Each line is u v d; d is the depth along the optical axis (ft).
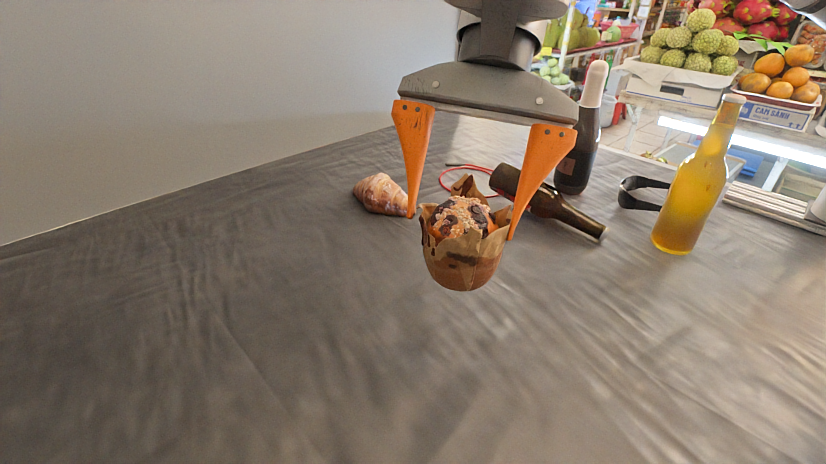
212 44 2.422
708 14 4.709
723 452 1.192
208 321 1.647
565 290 1.832
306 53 2.878
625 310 1.723
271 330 1.611
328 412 1.311
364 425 1.275
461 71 1.069
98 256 2.011
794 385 1.391
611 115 11.377
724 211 2.468
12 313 1.657
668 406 1.331
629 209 2.474
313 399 1.351
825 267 1.984
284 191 2.630
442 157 3.135
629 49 15.777
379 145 3.339
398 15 3.301
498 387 1.398
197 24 2.319
